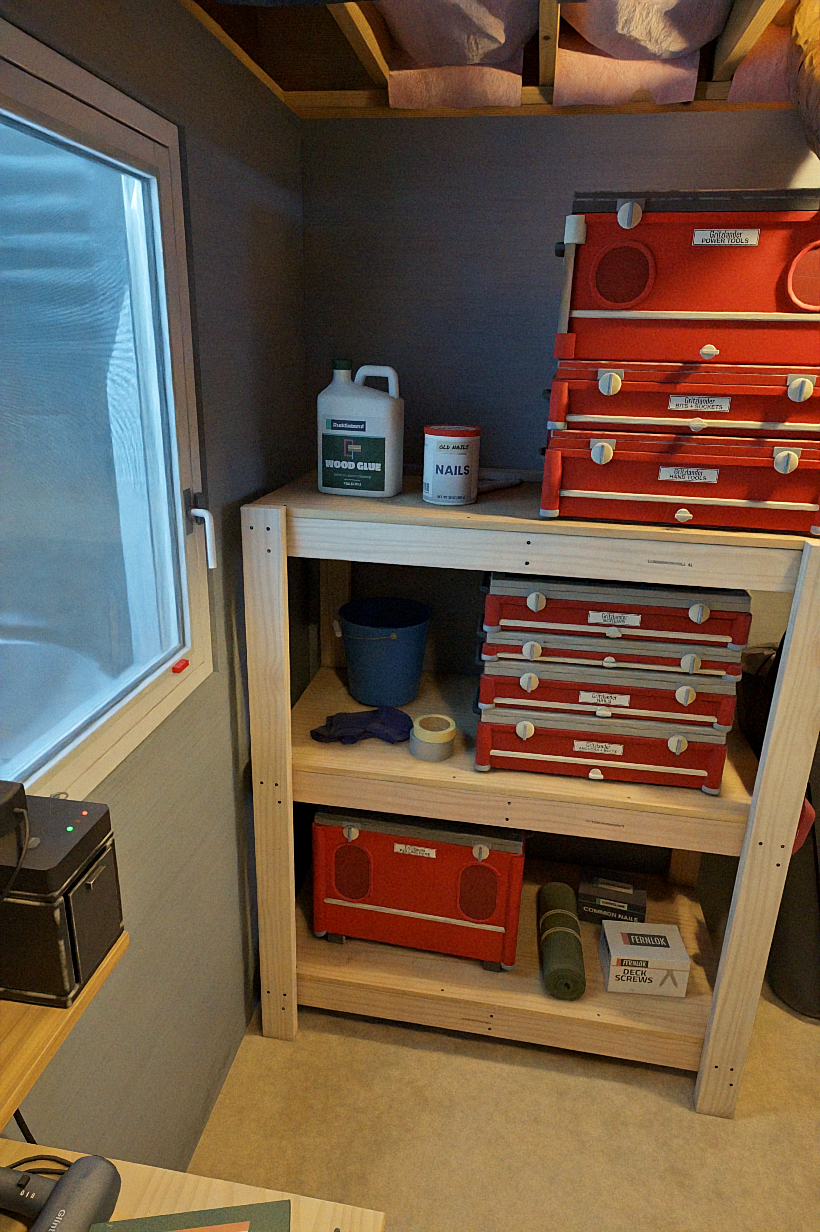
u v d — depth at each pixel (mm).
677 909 2307
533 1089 1956
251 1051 2035
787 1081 2005
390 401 1683
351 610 2194
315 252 2029
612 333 1441
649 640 1652
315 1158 1779
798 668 1510
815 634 1483
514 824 1777
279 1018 2045
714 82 1820
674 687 1669
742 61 1744
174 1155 1671
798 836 1741
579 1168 1777
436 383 2085
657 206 1356
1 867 633
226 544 1668
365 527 1604
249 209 1651
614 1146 1827
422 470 2053
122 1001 1371
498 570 1586
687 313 1401
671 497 1510
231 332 1605
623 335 1438
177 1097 1659
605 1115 1898
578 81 1820
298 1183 1727
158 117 1273
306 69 2038
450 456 1653
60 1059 1189
